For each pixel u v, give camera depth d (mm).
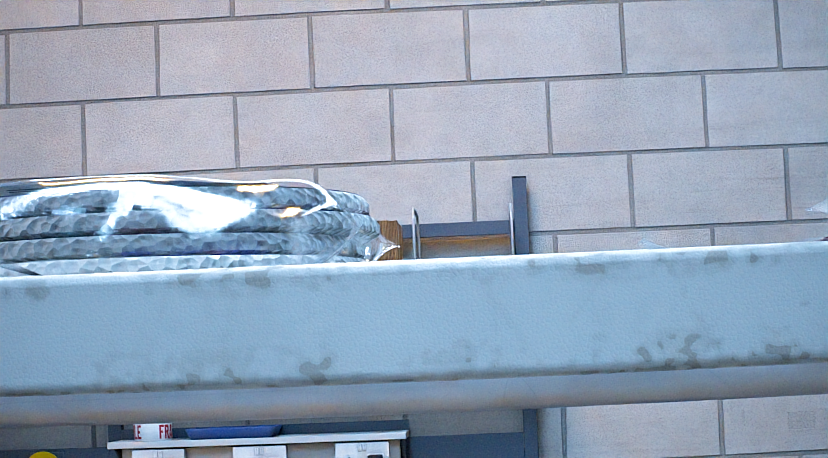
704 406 5931
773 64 5995
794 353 298
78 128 6048
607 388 672
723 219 5967
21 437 5988
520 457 5866
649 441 5928
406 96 6024
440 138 6012
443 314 300
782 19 6003
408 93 6025
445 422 5951
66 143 6046
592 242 5974
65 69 6063
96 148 6042
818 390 674
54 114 6054
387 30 6038
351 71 6033
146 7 6067
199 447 5722
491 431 5944
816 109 5981
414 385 673
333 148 6019
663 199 5976
